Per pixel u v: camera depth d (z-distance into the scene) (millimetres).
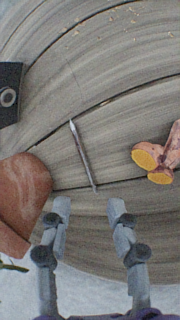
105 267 127
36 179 171
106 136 130
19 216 120
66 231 234
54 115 137
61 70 99
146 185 148
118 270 114
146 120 104
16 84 112
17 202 125
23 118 158
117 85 94
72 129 131
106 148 139
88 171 159
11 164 150
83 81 101
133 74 82
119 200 87
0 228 83
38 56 93
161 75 72
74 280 134
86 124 130
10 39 72
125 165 143
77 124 134
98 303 81
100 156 149
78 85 105
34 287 122
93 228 212
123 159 139
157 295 62
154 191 149
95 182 180
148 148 96
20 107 147
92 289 110
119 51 71
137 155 111
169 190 138
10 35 66
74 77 101
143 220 175
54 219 63
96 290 106
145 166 114
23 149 202
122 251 51
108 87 98
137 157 114
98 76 94
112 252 147
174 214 148
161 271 83
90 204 221
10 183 128
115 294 90
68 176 195
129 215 71
